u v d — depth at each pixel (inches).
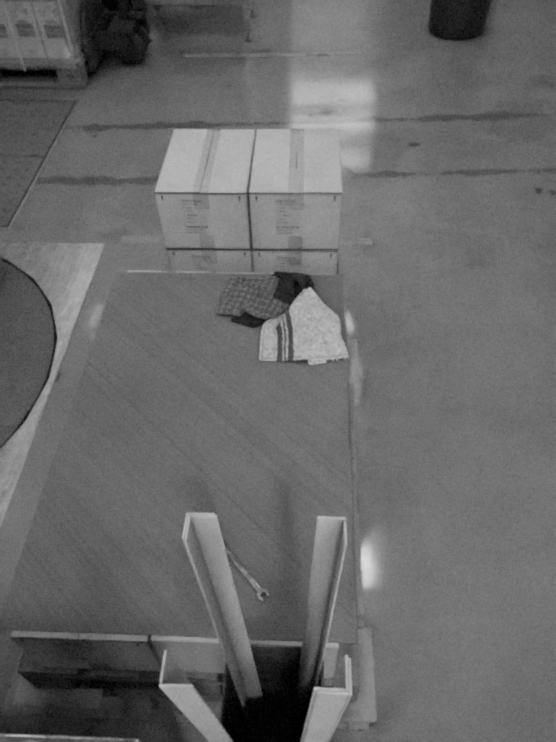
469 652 62.60
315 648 42.12
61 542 55.86
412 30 163.80
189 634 50.34
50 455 79.36
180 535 56.02
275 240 80.17
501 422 80.92
